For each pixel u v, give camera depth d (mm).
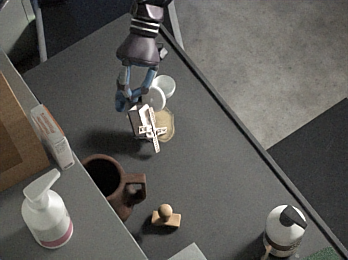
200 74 1926
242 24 3056
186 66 1943
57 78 1940
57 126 1206
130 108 1823
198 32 3046
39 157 1250
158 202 1795
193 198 1797
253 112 2893
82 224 1249
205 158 1838
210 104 1897
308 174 2780
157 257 1740
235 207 1785
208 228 1765
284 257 1732
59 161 1251
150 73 1660
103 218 1252
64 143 1214
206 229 1765
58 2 2811
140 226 1772
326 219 2707
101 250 1230
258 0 3101
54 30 2770
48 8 2810
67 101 1912
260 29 3044
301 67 2968
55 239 1196
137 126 1820
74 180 1281
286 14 3070
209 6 3096
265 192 1798
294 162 2801
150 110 1811
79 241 1237
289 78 2949
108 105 1904
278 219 1632
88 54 1966
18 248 1235
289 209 1587
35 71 1950
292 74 2956
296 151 2818
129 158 1843
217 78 2958
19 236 1243
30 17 2814
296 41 3017
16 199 1270
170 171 1826
